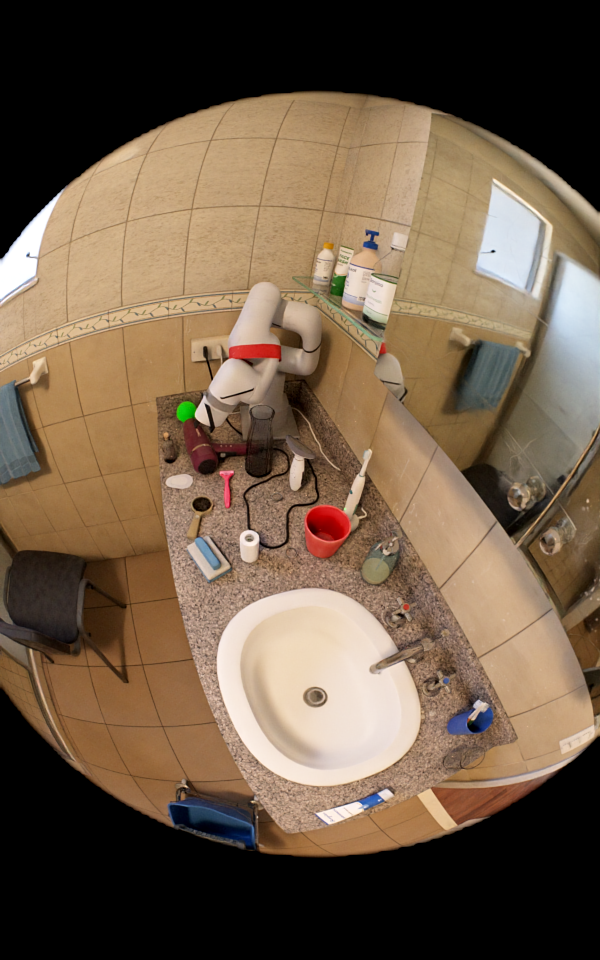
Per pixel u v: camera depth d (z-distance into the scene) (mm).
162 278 777
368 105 342
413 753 483
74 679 966
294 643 779
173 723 1012
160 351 952
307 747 572
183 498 892
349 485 1023
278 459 1059
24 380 666
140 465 1230
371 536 906
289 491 974
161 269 753
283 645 769
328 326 1009
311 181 688
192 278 822
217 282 866
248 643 668
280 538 858
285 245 851
